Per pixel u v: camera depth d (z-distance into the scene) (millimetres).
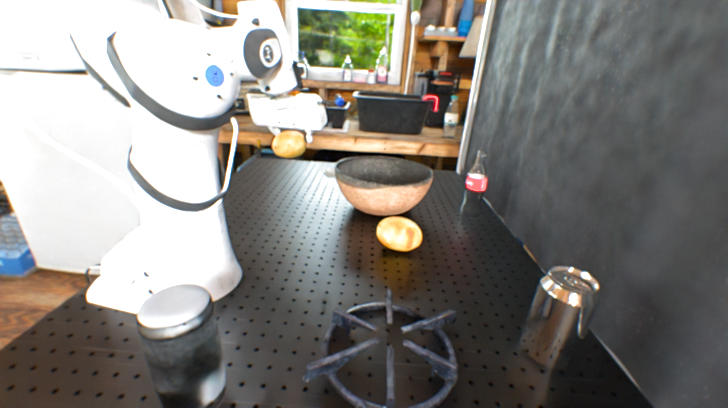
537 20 722
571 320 378
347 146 1600
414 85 2249
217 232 488
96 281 512
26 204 1609
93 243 1669
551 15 673
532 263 652
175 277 454
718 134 333
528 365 421
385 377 393
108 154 1478
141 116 362
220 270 503
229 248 526
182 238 452
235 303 497
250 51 578
